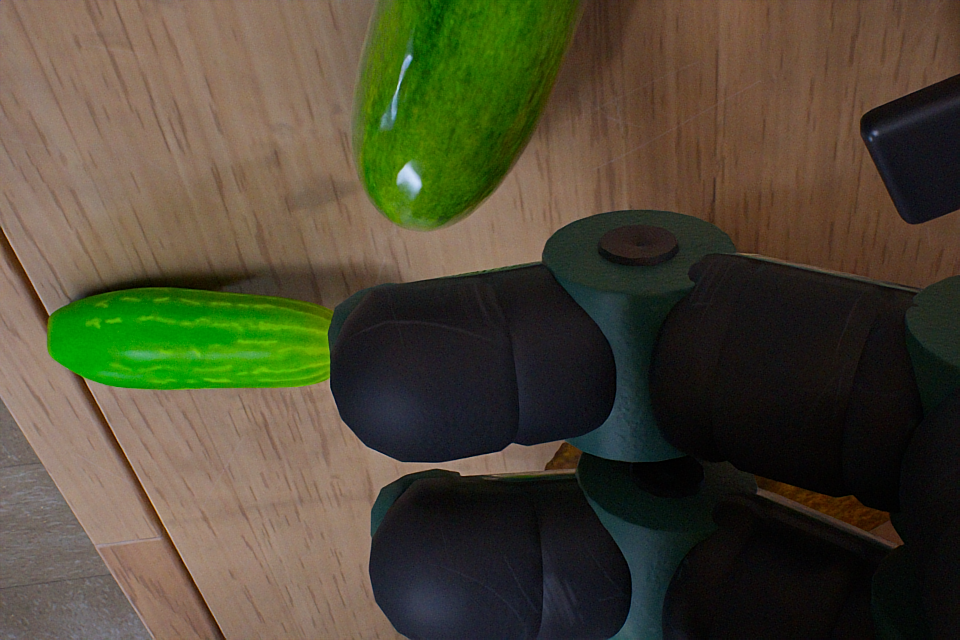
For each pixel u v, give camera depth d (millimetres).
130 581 385
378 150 233
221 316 279
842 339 86
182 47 246
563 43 218
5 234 278
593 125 268
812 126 273
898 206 231
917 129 217
